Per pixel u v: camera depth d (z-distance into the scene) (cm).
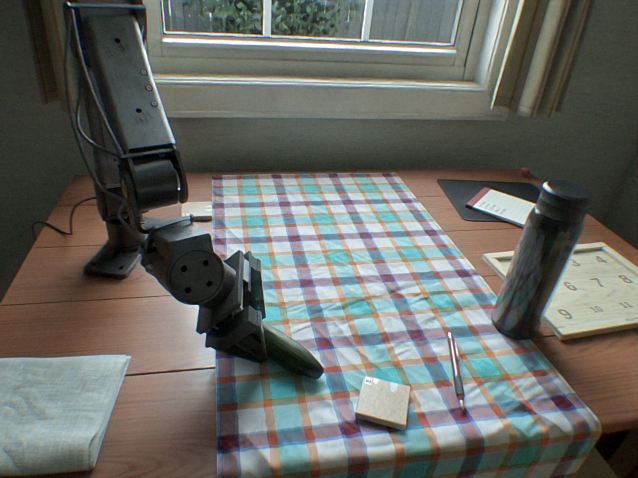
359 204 104.8
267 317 70.8
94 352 62.6
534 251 62.8
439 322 72.5
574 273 86.1
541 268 63.2
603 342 71.2
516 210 105.6
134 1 53.9
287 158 124.7
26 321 66.6
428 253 89.3
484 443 54.8
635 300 80.2
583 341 71.1
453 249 91.2
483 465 56.6
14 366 58.8
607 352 69.3
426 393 60.5
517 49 112.9
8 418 52.4
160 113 52.0
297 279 79.5
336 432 54.5
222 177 111.9
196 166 121.2
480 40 122.8
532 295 65.6
